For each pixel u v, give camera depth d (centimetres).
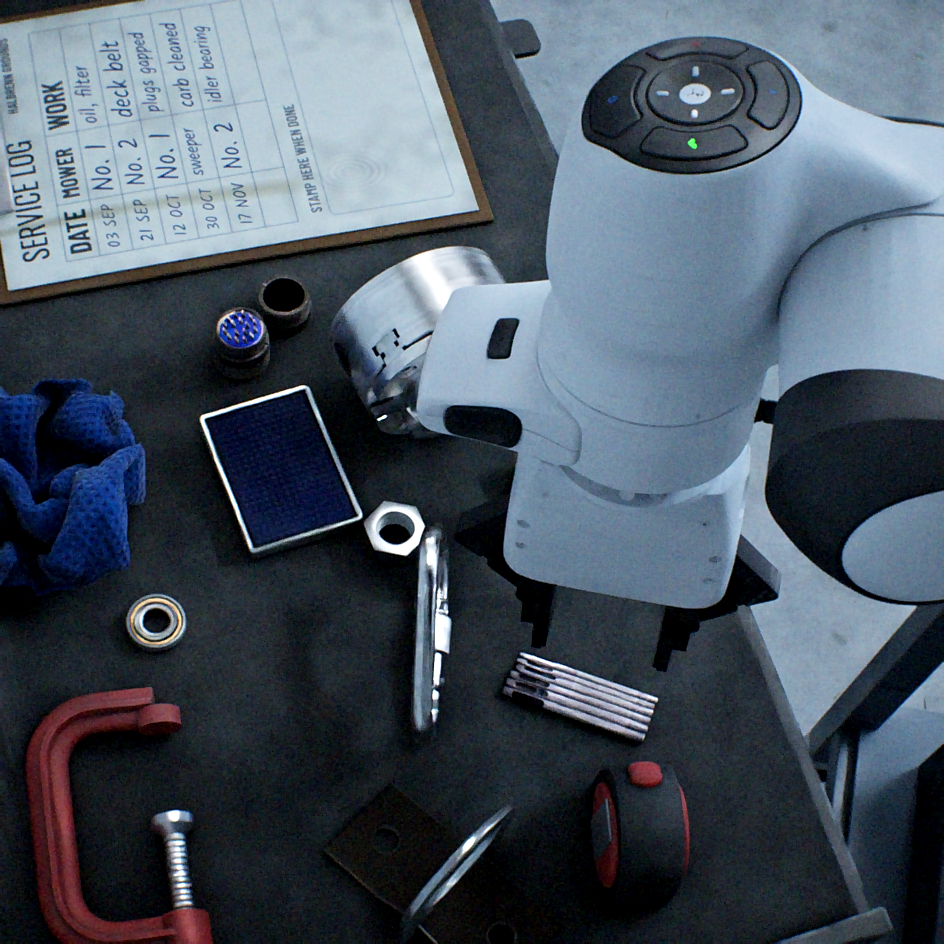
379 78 109.8
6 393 94.8
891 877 165.8
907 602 58.2
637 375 63.3
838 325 57.0
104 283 101.4
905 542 54.6
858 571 56.4
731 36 240.6
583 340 63.5
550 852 89.1
